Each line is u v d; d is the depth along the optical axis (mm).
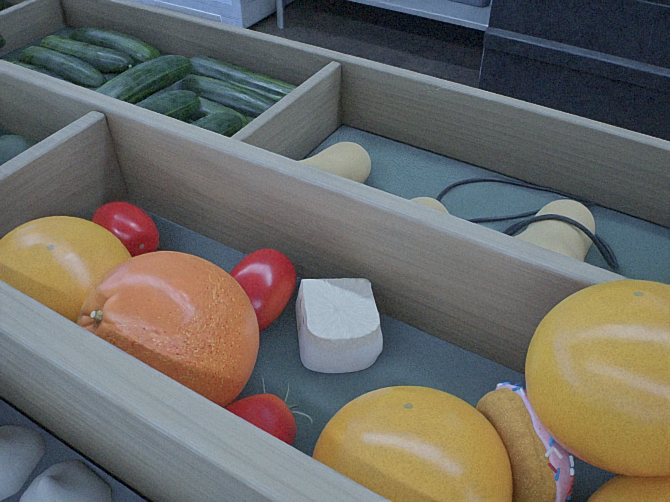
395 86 834
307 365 447
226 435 260
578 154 752
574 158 758
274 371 448
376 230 438
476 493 293
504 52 1995
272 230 501
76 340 298
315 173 449
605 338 287
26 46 1054
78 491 332
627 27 1763
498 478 304
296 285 512
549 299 392
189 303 351
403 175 827
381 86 845
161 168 532
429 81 804
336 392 435
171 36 1000
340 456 310
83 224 435
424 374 446
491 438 318
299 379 443
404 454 297
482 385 438
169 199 554
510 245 391
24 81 566
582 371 287
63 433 364
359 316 438
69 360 289
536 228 630
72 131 505
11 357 323
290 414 386
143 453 297
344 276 488
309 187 448
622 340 282
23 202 484
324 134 886
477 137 814
